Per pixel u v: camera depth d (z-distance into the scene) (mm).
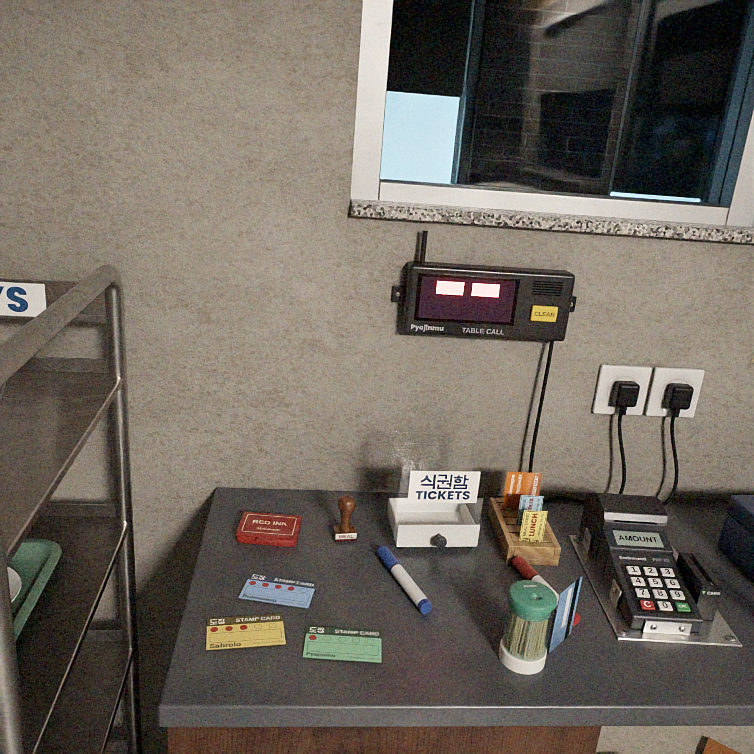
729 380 1261
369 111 1113
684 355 1238
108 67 1016
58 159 1052
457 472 1069
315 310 1159
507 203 1179
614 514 1088
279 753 836
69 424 895
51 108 1028
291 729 825
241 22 1010
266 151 1071
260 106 1049
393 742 844
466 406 1238
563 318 1155
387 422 1237
